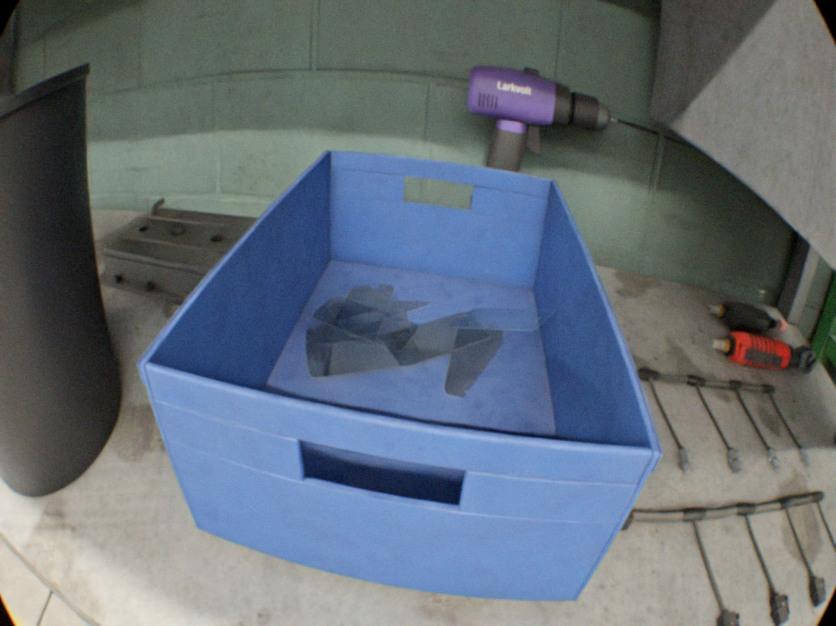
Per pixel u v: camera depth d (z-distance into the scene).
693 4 0.376
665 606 0.269
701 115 0.396
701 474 0.376
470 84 0.534
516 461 0.212
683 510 0.331
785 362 0.501
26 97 0.173
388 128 0.693
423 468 0.366
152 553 0.275
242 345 0.362
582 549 0.243
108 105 0.702
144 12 0.610
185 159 0.750
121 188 0.792
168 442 0.248
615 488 0.215
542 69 0.615
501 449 0.209
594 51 0.586
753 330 0.598
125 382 0.415
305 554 0.279
